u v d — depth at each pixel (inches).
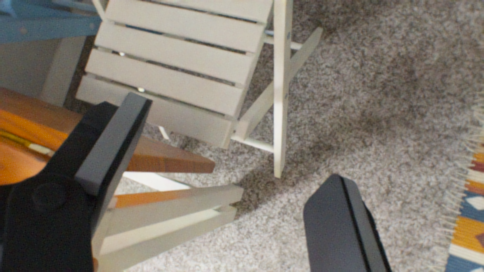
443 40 34.06
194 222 26.58
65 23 24.77
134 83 23.20
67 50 45.05
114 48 24.05
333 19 37.55
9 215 2.00
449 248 31.78
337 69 36.80
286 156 37.32
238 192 36.29
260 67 39.39
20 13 22.25
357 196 3.92
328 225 3.89
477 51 33.07
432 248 32.24
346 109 36.04
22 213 2.04
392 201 33.72
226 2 21.87
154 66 22.89
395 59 35.18
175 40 22.65
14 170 10.77
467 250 31.29
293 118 37.58
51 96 44.91
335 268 3.47
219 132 20.97
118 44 23.98
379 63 35.60
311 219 4.30
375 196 34.23
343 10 37.35
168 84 22.41
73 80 47.20
